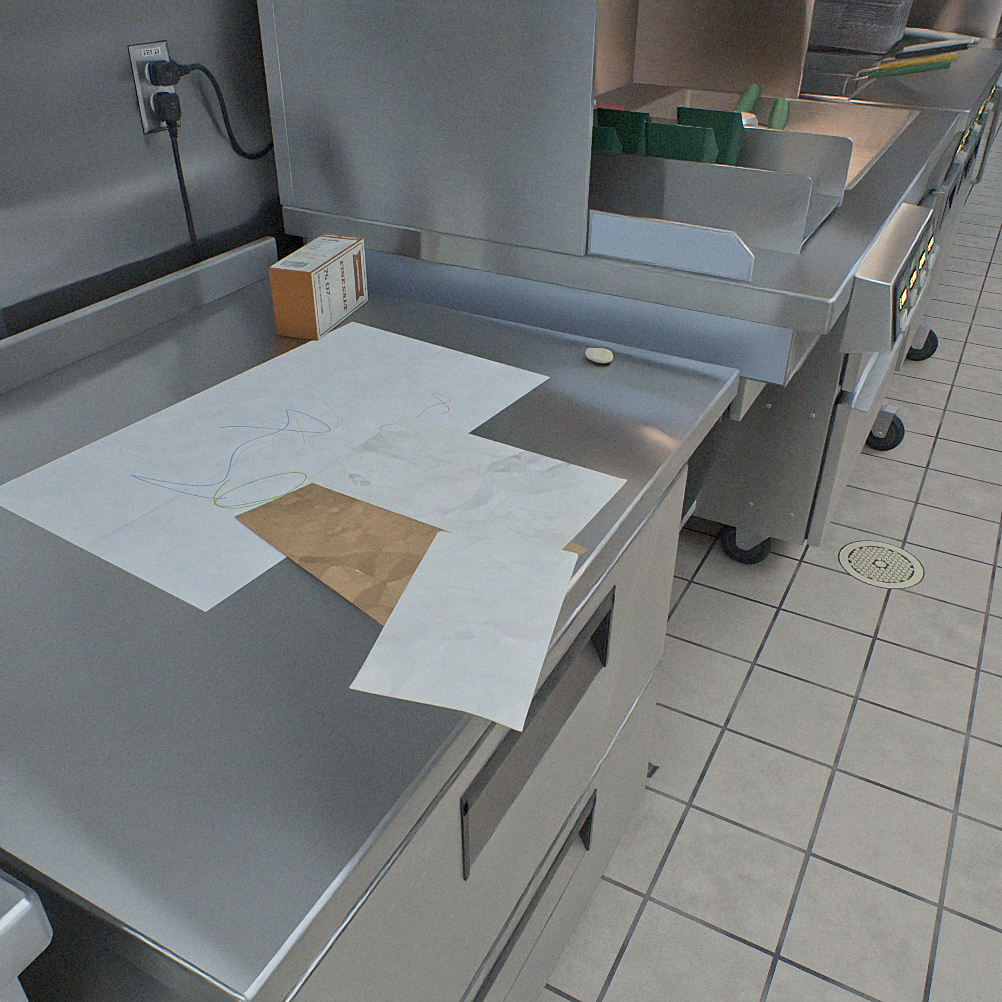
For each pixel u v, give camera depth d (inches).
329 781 26.21
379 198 57.68
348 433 43.38
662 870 60.25
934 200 95.07
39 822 24.95
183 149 55.77
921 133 83.15
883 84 106.13
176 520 37.15
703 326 52.01
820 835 62.63
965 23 146.94
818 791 65.75
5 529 36.53
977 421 113.51
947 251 135.88
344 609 32.59
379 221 58.50
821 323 48.35
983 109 119.52
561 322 56.19
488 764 30.65
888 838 62.48
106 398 46.21
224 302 57.42
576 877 46.78
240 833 24.72
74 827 24.83
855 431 82.01
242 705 28.66
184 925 22.49
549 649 33.58
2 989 18.57
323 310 52.42
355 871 24.07
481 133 52.42
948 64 95.90
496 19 48.98
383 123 55.08
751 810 64.31
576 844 46.64
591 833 46.82
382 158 56.23
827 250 54.49
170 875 23.64
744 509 81.73
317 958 23.65
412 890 27.87
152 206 54.85
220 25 55.79
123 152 52.12
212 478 39.88
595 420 44.73
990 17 145.08
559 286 55.11
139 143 52.90
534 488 39.38
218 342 52.21
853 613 82.38
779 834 62.67
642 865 60.54
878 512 96.20
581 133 49.69
